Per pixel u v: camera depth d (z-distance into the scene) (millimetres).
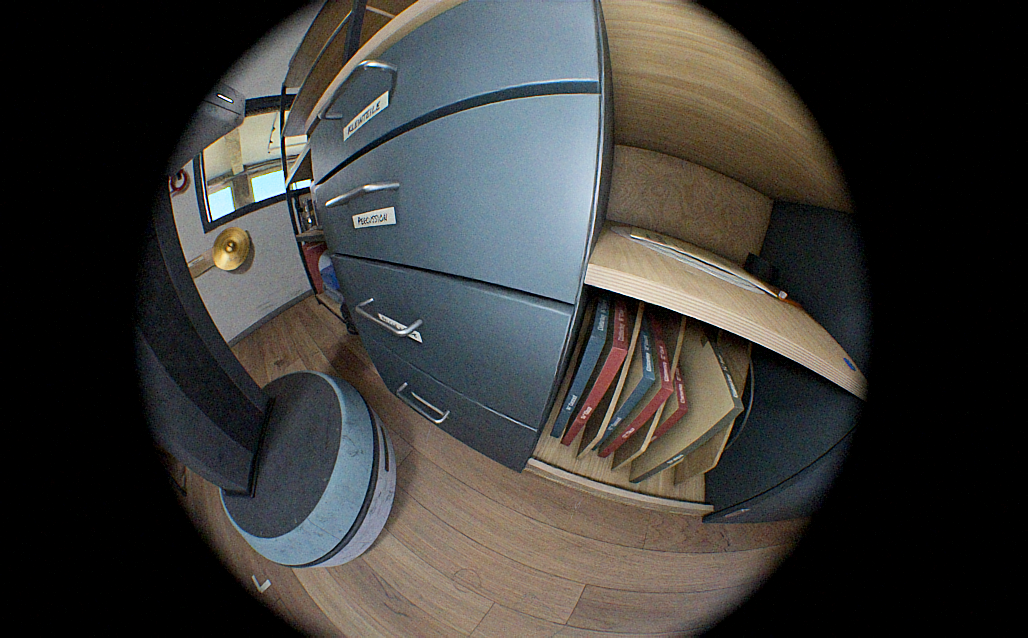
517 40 54
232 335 761
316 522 160
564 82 67
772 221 224
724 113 83
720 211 343
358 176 183
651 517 326
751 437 217
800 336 64
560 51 52
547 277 146
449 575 243
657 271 147
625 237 278
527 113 88
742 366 266
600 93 71
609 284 145
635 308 413
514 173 116
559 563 273
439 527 355
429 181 147
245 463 150
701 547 177
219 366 168
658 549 235
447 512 395
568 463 447
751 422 238
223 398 158
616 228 362
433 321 248
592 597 172
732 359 310
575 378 367
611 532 322
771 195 186
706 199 355
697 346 324
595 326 325
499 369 231
